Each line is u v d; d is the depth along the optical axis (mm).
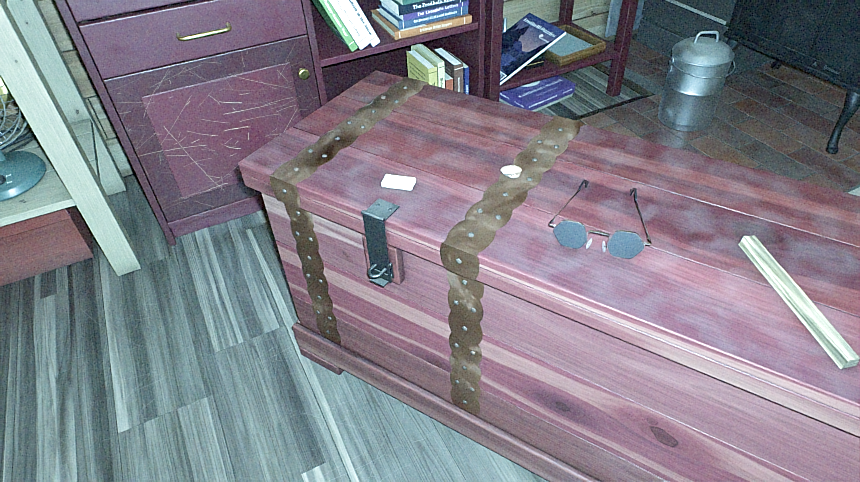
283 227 1012
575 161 907
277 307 1394
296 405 1189
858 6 1579
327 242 963
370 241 855
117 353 1305
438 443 1116
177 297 1430
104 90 1267
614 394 795
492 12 1656
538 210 819
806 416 638
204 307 1401
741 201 819
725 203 817
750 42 1899
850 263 721
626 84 2170
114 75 1259
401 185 862
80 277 1494
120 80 1271
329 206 868
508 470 1071
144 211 1694
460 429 1078
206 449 1123
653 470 852
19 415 1193
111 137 1738
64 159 1260
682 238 765
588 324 715
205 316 1380
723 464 760
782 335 641
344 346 1167
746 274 712
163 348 1312
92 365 1283
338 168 914
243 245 1566
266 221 1640
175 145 1412
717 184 850
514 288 750
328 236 950
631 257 736
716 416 714
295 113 1512
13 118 1587
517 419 974
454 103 1058
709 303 679
